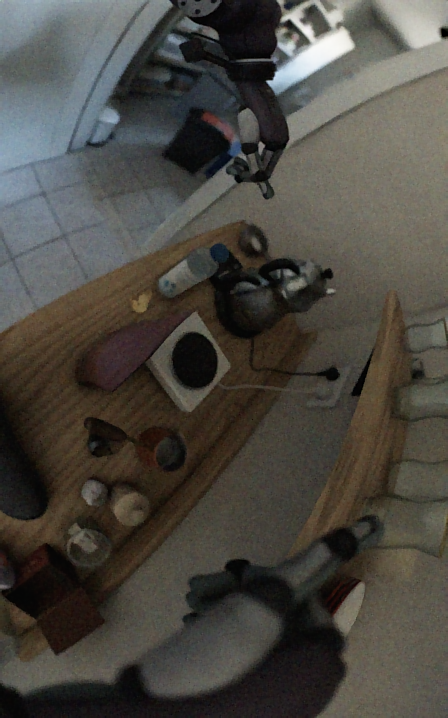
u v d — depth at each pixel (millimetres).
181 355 510
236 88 212
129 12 409
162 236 1141
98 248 1337
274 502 391
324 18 1036
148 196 1617
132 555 368
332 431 472
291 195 711
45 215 1131
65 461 378
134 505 379
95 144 1340
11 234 998
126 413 475
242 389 692
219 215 912
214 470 516
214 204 896
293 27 1348
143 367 517
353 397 523
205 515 435
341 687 72
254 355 745
